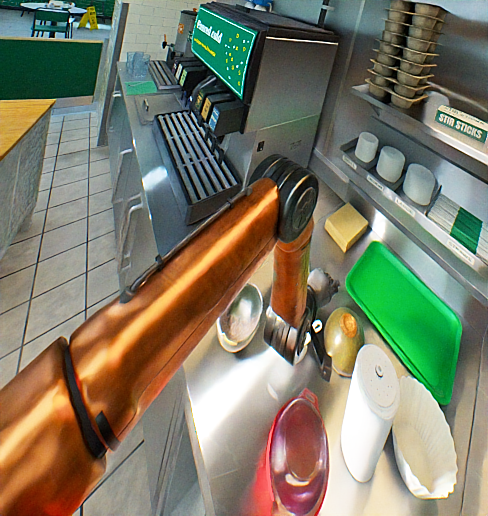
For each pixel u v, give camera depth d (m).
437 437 0.519
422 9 0.810
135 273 1.007
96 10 6.768
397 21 0.879
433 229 0.707
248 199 0.306
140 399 0.179
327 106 1.365
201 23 1.324
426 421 0.541
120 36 2.151
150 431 0.784
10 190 1.139
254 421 0.507
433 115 0.835
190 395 0.519
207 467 0.447
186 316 0.208
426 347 0.693
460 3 0.943
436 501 0.468
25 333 1.067
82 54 2.468
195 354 0.578
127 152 1.336
